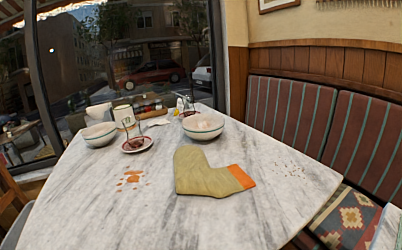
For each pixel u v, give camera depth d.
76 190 0.280
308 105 0.687
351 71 0.491
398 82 0.301
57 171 0.342
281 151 0.384
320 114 0.632
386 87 0.356
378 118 0.375
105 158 0.411
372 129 0.403
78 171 0.348
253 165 0.345
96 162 0.391
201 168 0.312
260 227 0.199
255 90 1.030
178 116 0.655
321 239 0.324
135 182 0.315
